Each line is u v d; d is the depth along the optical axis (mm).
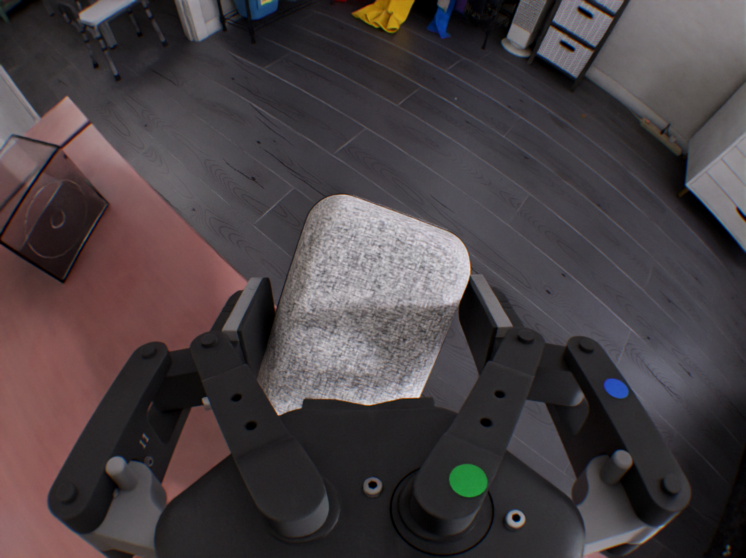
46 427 174
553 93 1492
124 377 81
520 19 1430
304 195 1145
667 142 1451
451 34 1607
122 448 64
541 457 881
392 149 1245
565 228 1179
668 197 1320
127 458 65
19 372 185
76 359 196
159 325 211
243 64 1400
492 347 106
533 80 1514
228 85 1339
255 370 114
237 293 130
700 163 1146
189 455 183
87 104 1288
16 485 153
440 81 1426
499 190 1214
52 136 268
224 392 73
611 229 1202
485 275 1083
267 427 65
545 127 1379
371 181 1183
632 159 1381
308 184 1162
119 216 239
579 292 1087
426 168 1223
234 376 77
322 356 118
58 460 168
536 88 1489
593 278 1112
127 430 67
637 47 1272
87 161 258
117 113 1263
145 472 64
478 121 1344
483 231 1142
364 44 1501
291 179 1165
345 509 55
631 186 1308
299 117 1279
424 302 115
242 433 63
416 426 72
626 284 1115
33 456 164
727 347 1049
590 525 51
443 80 1431
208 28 1460
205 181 1144
